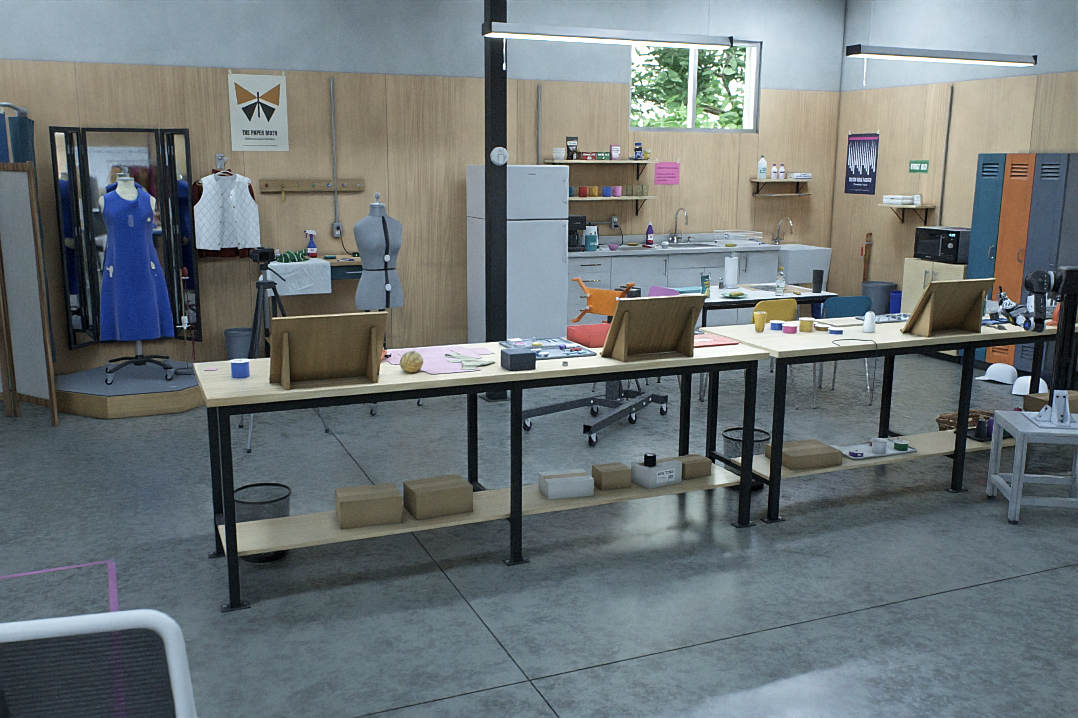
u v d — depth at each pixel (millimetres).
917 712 3160
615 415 6271
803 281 9891
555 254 8573
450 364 4245
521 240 8425
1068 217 7533
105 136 7691
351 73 8359
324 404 3840
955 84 8919
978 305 5098
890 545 4529
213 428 4246
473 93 8802
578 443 6121
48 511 4897
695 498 5141
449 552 4418
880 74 9790
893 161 9698
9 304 6488
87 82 7604
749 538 4603
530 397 7291
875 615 3832
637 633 3675
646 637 3644
